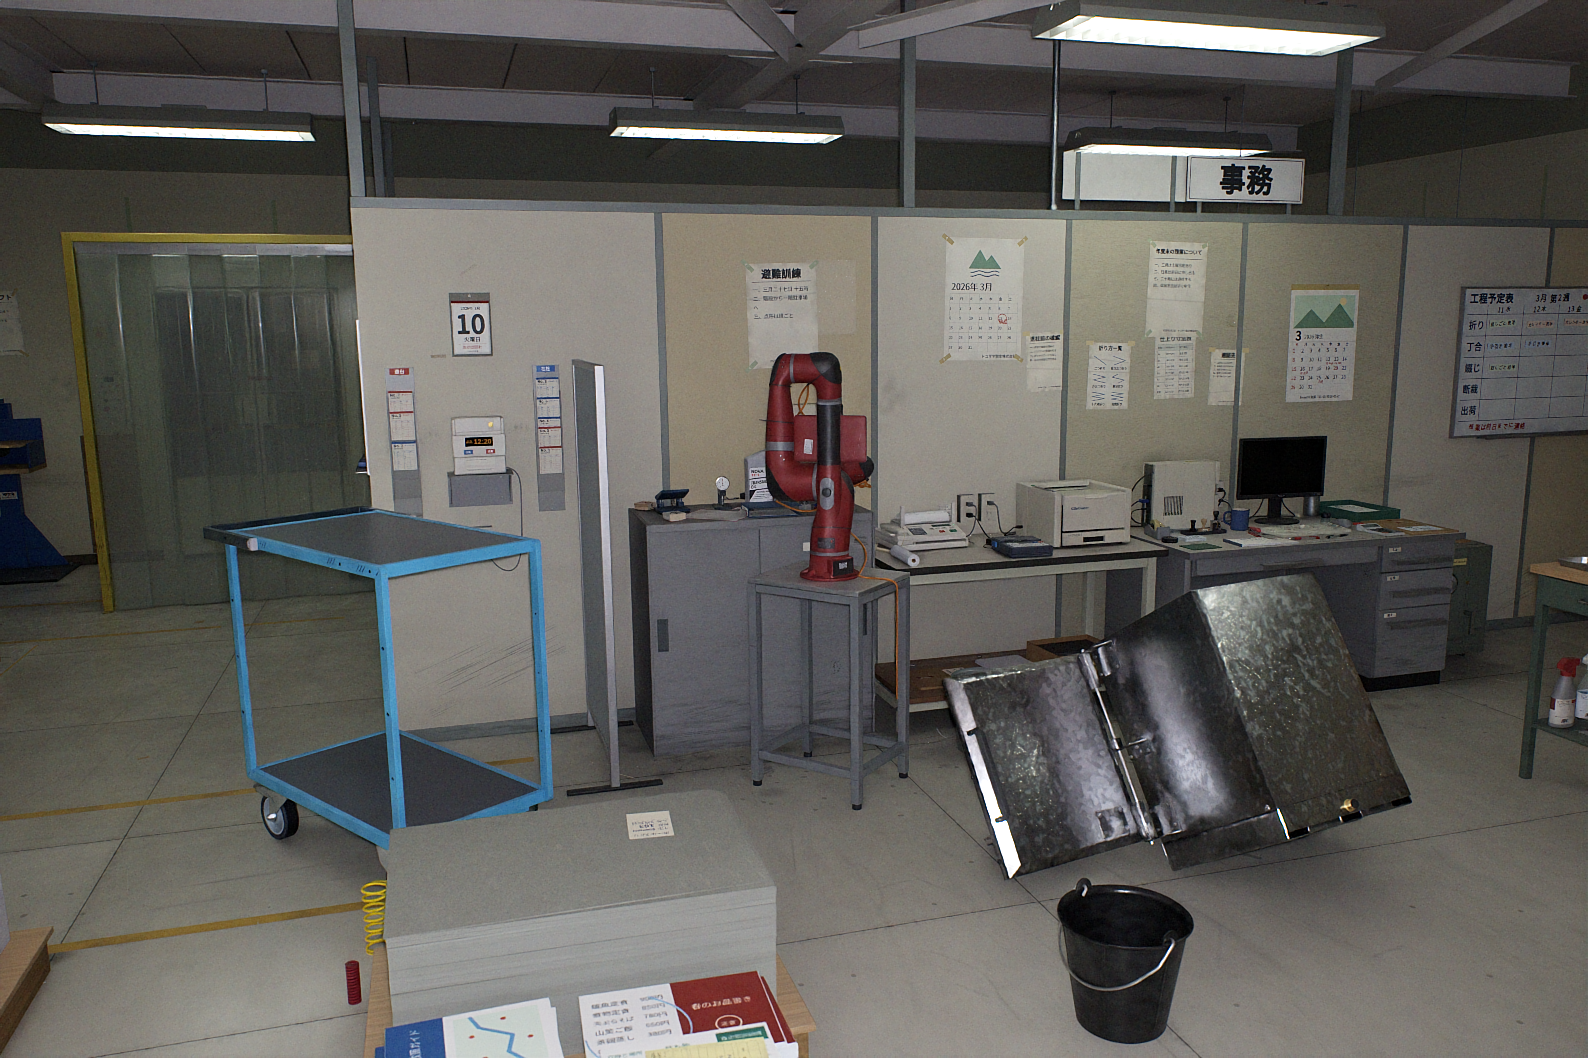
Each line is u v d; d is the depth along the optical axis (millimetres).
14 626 6693
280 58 6389
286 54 6295
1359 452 5888
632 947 2545
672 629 4568
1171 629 3528
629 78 7003
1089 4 4197
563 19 5231
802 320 4951
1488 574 5743
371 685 5549
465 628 4757
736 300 4859
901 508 5034
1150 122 8648
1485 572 5735
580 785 4335
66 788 4350
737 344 4890
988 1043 2776
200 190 8218
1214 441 5634
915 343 5116
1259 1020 2856
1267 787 3268
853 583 4090
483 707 4829
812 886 3549
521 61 6517
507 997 2489
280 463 10025
